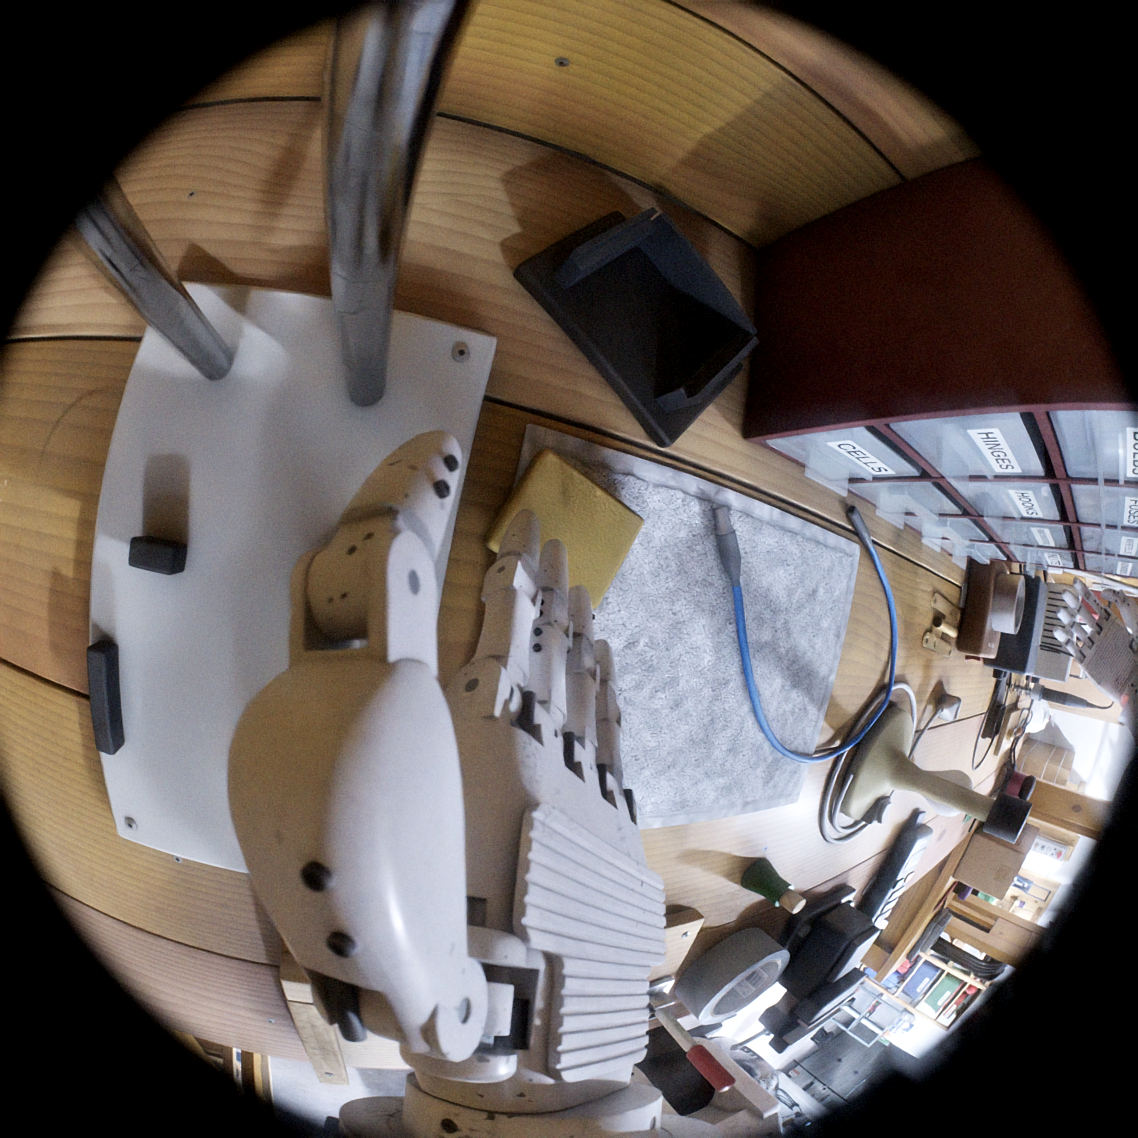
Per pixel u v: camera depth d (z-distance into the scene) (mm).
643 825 260
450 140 177
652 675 250
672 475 242
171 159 112
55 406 118
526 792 83
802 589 291
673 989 314
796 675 298
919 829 449
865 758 342
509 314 205
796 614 291
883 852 442
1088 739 1832
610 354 213
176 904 156
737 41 90
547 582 162
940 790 291
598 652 184
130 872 144
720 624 264
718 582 261
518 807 79
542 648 138
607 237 176
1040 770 1807
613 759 145
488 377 205
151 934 145
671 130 169
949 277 127
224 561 158
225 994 164
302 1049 184
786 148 155
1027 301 91
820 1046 3030
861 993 2924
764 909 344
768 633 281
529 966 59
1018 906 1781
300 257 163
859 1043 3745
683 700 260
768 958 293
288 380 160
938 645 406
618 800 125
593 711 147
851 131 121
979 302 115
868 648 341
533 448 212
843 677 330
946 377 138
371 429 176
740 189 203
